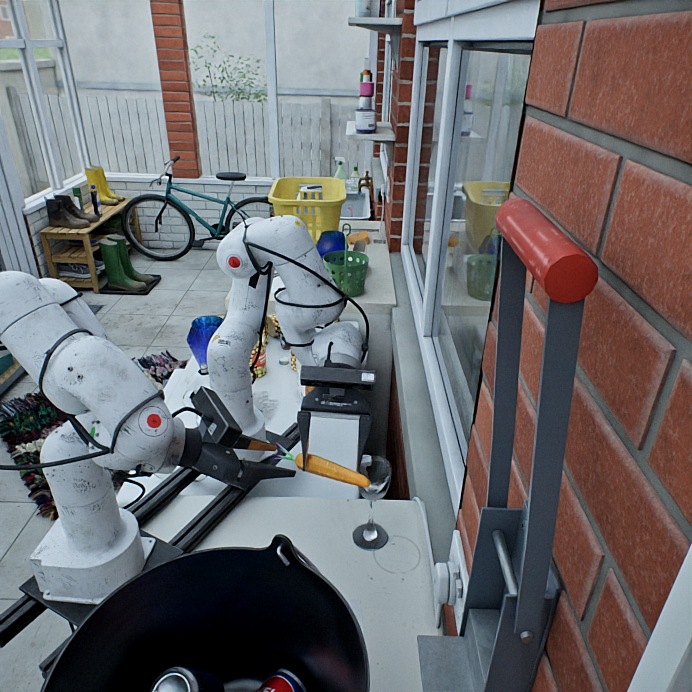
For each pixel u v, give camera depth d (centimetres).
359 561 98.5
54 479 77.4
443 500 112.4
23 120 629.9
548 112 48.4
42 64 673.0
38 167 654.2
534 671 46.5
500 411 45.9
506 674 46.8
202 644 76.1
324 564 97.8
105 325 374.0
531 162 51.4
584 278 28.6
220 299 415.6
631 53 33.4
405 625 88.0
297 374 150.3
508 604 42.6
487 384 66.7
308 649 73.4
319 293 94.9
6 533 217.3
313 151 640.6
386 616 89.3
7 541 213.9
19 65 627.8
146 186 484.9
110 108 622.4
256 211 494.1
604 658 34.9
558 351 30.9
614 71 35.5
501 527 51.0
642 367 31.0
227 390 106.7
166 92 448.1
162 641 72.4
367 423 92.7
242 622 76.3
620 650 32.9
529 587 40.2
